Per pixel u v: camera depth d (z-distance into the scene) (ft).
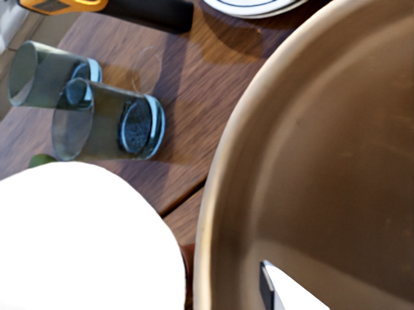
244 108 0.756
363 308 0.851
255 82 0.749
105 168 1.763
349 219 0.885
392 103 0.811
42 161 1.916
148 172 1.571
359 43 0.738
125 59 1.822
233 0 1.327
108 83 1.875
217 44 1.457
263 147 0.816
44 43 5.691
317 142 0.839
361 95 0.801
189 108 1.489
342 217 0.882
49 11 1.441
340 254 0.875
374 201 0.891
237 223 0.809
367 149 0.861
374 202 0.891
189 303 1.322
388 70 0.764
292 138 0.822
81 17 2.171
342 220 0.882
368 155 0.866
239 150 0.778
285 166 0.835
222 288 0.768
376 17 0.683
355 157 0.865
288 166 0.837
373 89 0.793
